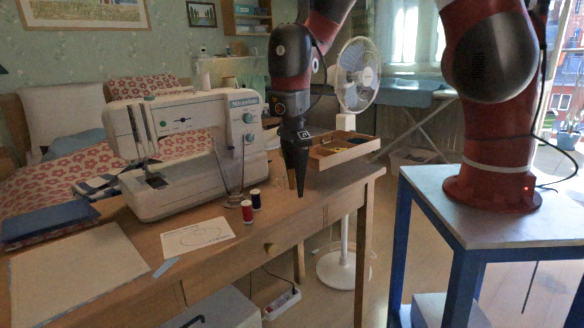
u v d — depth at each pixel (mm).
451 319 610
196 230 681
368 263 1129
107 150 1636
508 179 637
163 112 704
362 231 1068
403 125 3007
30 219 689
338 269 1548
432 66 2728
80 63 2395
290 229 790
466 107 675
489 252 550
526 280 1463
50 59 2264
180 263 573
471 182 683
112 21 2467
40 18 2166
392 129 3108
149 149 700
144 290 516
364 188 1001
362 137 1009
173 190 727
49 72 2278
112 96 2559
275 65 587
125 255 598
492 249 549
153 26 2691
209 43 3079
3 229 653
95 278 537
